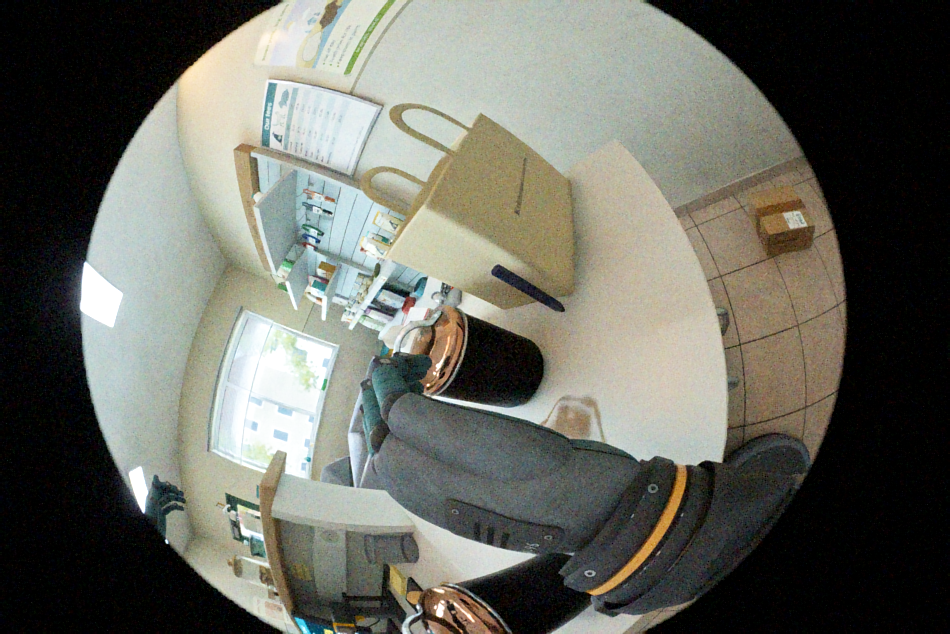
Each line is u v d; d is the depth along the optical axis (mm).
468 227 209
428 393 229
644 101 335
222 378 1697
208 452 1202
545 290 295
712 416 97
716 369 109
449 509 56
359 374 2708
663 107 315
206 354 1589
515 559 157
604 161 293
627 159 249
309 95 440
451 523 57
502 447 58
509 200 244
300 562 227
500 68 393
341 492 393
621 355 198
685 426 115
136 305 449
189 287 1247
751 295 383
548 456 54
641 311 194
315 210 1019
